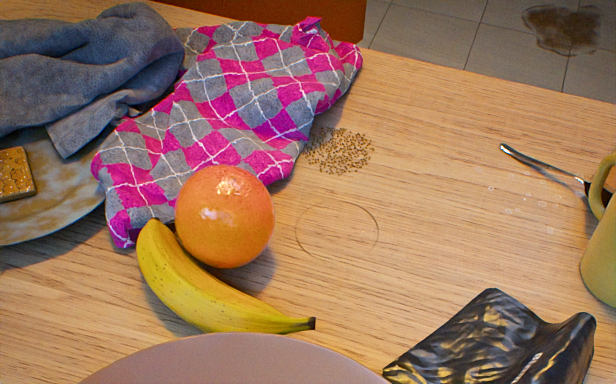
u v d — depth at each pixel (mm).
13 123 556
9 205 533
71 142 555
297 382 404
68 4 696
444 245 544
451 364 477
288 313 498
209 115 578
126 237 509
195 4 1048
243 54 603
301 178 576
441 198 573
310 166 585
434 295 516
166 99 581
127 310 491
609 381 482
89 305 491
